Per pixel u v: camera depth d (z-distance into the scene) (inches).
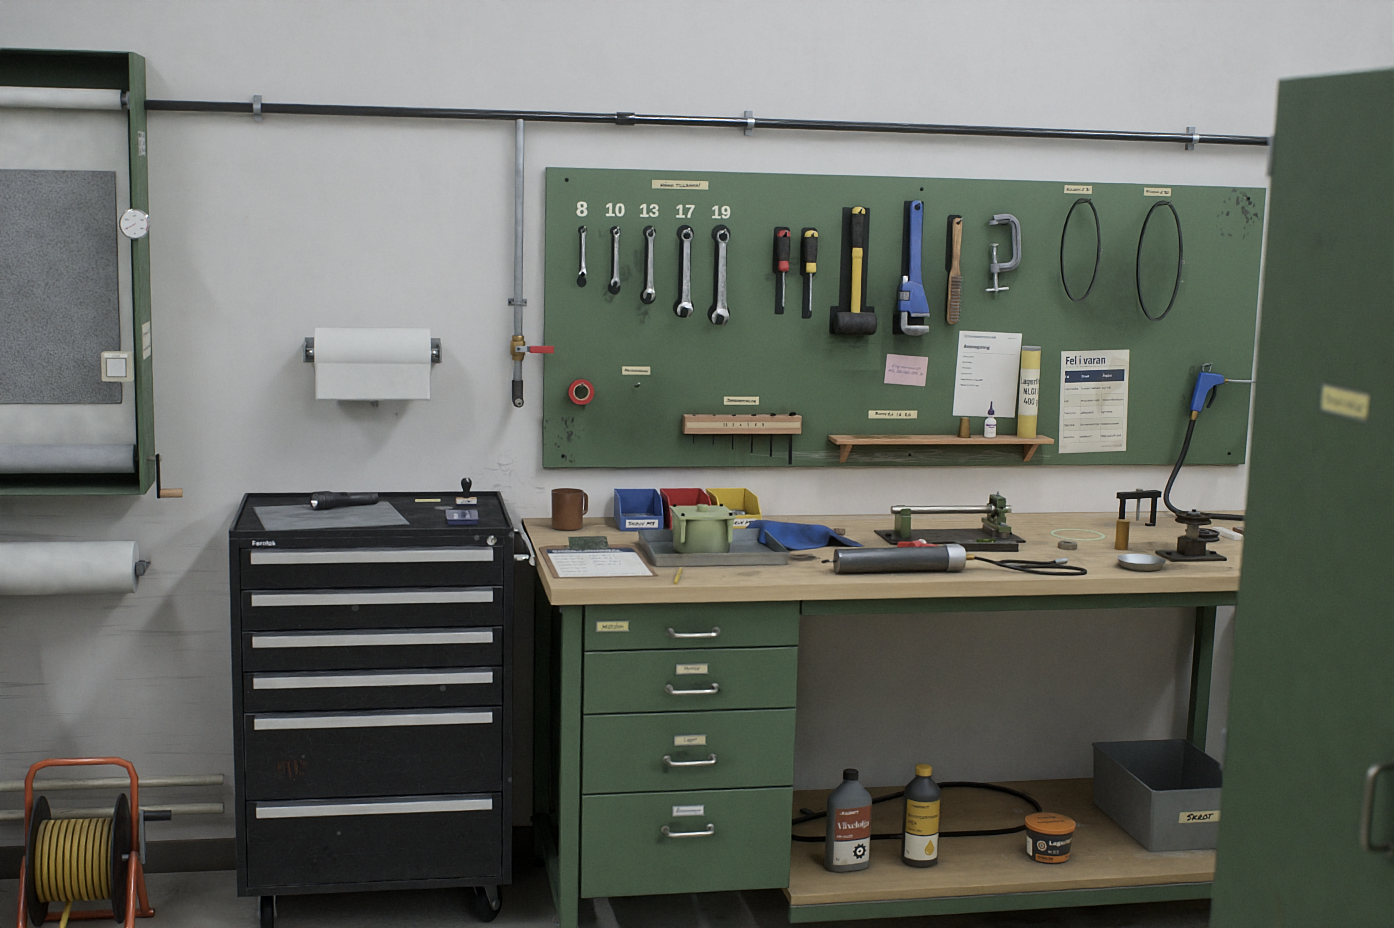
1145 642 182.75
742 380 168.80
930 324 171.35
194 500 162.05
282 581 146.40
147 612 163.01
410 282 162.30
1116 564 153.65
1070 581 147.54
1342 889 81.13
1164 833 161.23
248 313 160.05
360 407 163.42
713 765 145.87
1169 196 173.68
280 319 160.68
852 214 166.87
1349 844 80.54
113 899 144.80
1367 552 79.03
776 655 145.22
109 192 152.28
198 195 157.44
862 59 166.57
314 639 146.40
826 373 170.24
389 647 149.07
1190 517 155.35
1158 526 171.74
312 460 163.44
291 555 144.83
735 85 164.75
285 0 155.94
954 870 156.16
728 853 147.49
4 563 153.49
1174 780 175.86
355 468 164.32
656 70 163.14
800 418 169.06
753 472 171.62
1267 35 173.73
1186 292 175.78
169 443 160.73
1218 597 152.23
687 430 167.18
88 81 153.86
